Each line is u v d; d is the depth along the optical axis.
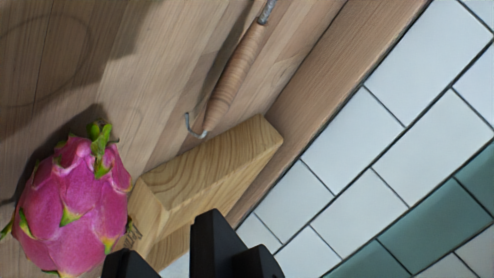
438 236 0.516
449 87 0.470
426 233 0.523
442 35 0.457
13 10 0.161
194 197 0.434
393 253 0.557
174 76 0.321
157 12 0.247
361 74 0.505
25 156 0.240
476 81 0.449
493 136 0.453
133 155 0.368
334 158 0.568
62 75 0.218
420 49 0.473
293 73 0.554
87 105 0.258
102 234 0.232
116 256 0.096
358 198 0.564
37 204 0.216
